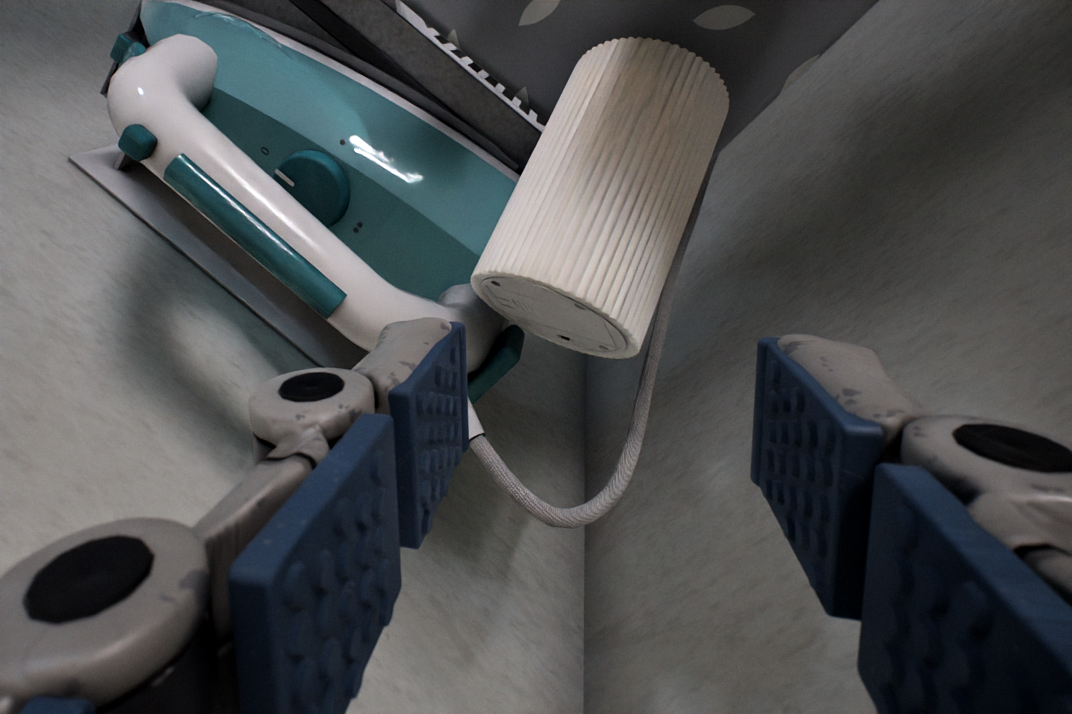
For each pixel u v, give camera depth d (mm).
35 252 345
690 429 442
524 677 336
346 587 53
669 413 480
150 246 405
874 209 440
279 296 442
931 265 356
